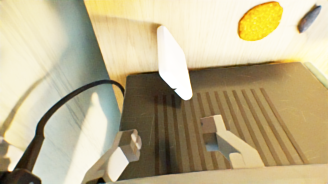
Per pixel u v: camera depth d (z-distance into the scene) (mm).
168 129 239
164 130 238
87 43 410
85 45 399
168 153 217
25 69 224
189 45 285
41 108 248
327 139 220
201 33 271
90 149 406
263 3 243
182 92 216
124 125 248
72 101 330
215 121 123
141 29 263
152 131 239
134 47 284
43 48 258
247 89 276
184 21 256
